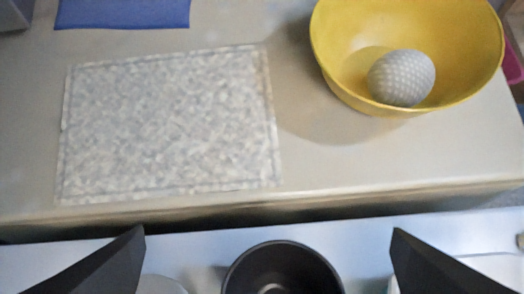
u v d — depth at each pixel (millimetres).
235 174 417
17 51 518
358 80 443
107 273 103
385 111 364
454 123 417
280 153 425
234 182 414
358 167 410
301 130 432
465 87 371
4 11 472
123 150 442
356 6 433
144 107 460
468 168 397
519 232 369
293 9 495
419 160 406
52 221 449
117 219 452
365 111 387
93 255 107
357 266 374
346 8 429
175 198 419
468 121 416
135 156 437
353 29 448
